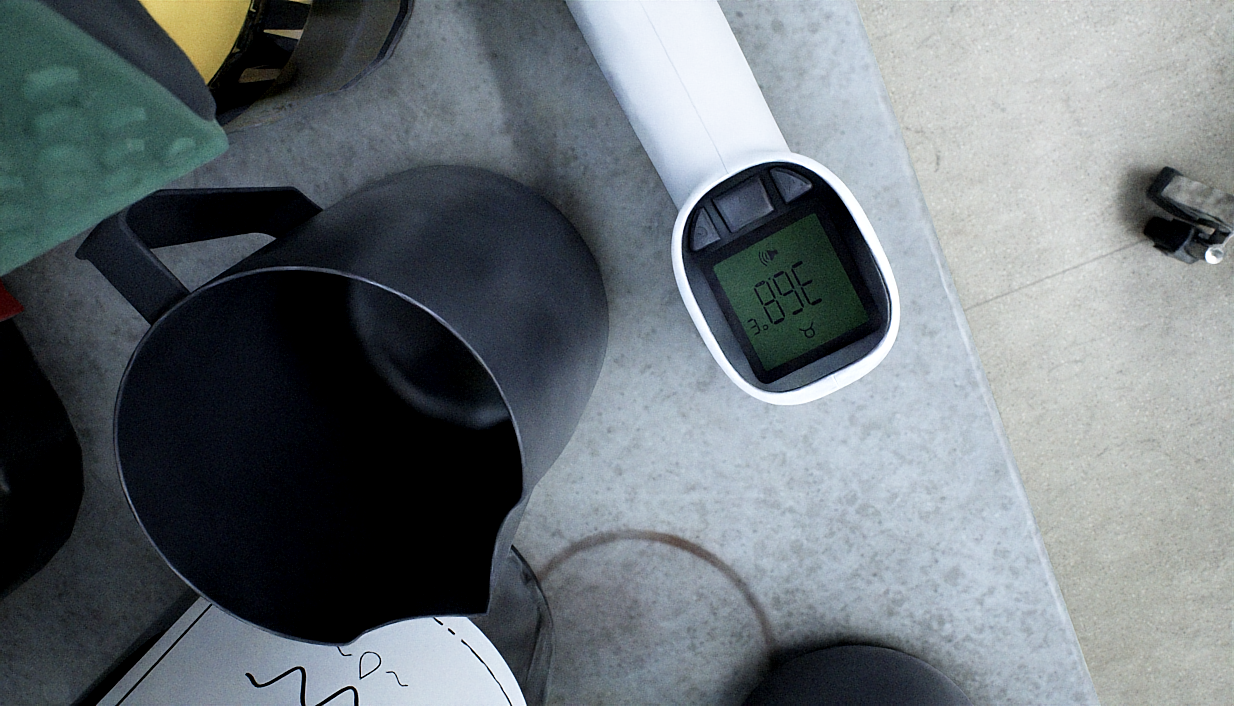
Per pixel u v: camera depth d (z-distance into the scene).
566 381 0.187
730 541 0.282
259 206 0.199
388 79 0.245
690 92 0.191
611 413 0.271
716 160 0.191
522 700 0.241
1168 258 1.142
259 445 0.209
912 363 0.262
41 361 0.275
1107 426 1.214
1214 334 1.168
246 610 0.169
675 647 0.295
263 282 0.209
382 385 0.268
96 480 0.287
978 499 0.274
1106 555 1.272
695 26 0.189
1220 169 1.106
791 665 0.280
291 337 0.238
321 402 0.245
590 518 0.282
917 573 0.282
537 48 0.240
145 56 0.054
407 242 0.165
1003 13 1.065
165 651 0.198
